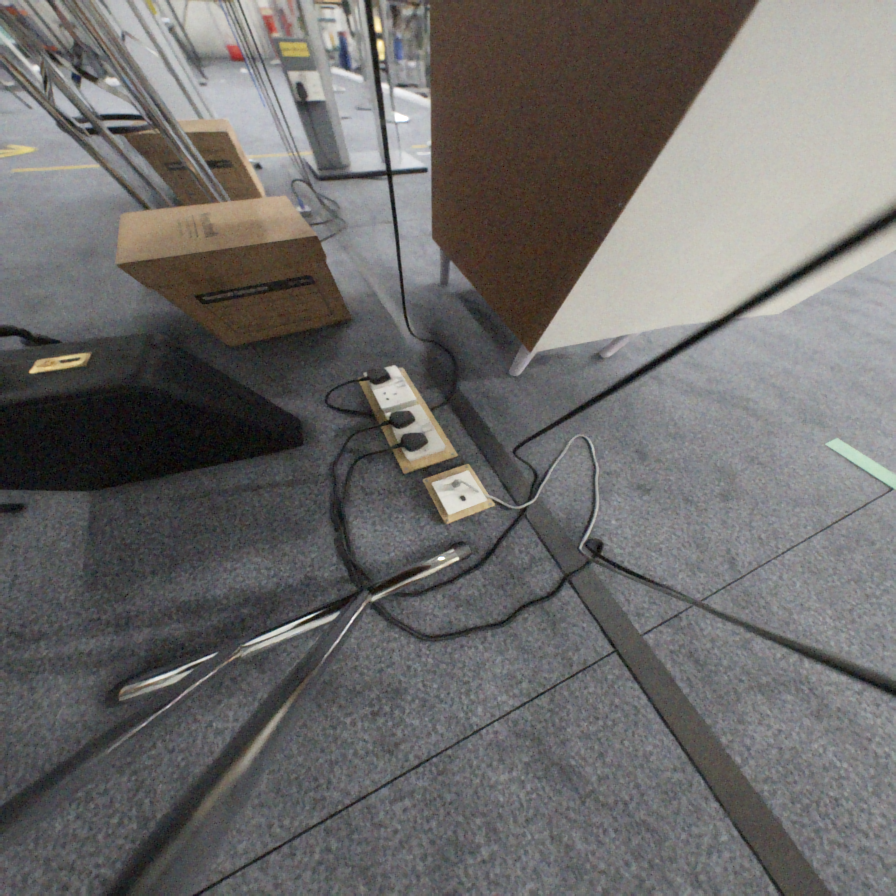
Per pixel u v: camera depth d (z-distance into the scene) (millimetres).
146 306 759
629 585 400
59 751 298
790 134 221
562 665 348
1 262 873
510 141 344
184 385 272
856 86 199
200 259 470
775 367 676
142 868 82
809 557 428
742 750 310
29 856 260
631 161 227
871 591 403
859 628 377
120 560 404
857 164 270
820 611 388
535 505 462
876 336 758
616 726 318
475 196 465
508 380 630
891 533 452
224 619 367
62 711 315
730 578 409
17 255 901
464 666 345
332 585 392
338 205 1214
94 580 389
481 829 275
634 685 339
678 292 420
